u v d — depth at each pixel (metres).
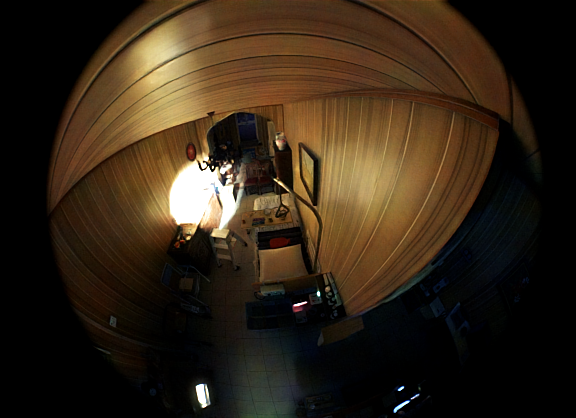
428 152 0.288
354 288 0.849
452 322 0.615
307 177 1.843
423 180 0.329
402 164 0.409
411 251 0.391
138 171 1.239
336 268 1.192
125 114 0.136
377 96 0.411
